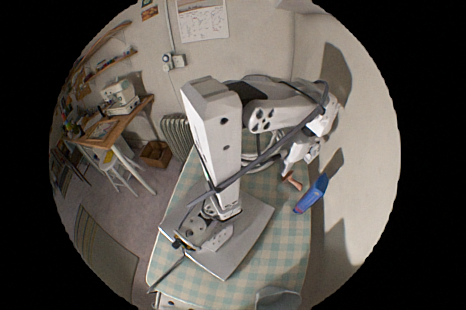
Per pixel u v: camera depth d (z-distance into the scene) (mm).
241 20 521
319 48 282
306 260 201
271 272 200
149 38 640
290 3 174
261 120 88
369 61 77
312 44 325
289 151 202
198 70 829
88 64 720
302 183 317
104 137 704
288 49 596
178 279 200
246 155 366
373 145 129
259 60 702
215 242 234
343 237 161
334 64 225
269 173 346
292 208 282
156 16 496
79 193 1266
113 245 888
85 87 974
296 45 518
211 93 78
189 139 1079
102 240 895
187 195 317
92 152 1186
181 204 303
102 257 751
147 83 953
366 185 139
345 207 189
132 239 965
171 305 159
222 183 113
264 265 213
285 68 697
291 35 519
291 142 194
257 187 326
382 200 85
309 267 234
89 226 967
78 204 1144
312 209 344
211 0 418
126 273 713
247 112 86
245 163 359
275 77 762
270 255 225
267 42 600
